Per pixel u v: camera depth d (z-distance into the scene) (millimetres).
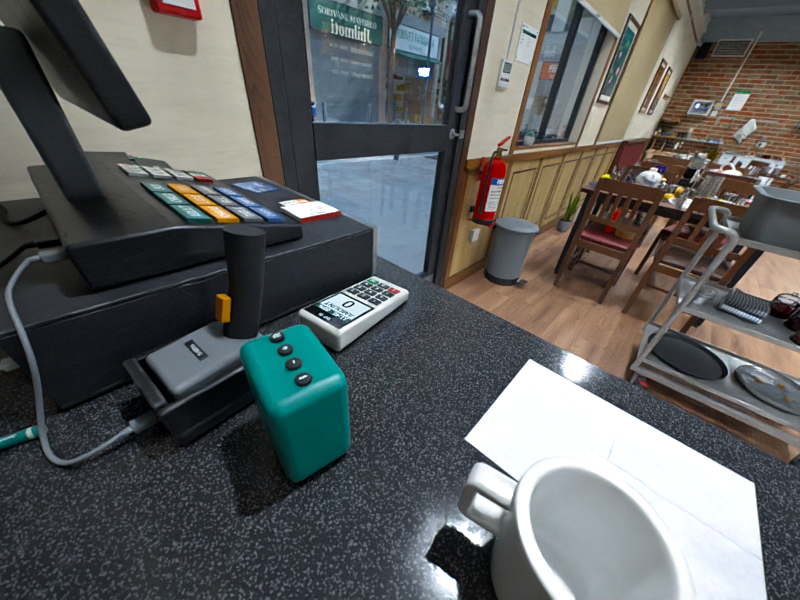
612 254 2198
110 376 306
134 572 203
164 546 215
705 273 1231
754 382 1471
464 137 1643
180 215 333
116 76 240
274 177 982
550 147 2630
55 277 302
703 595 220
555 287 2512
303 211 501
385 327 440
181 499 240
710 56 5757
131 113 255
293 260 406
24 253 333
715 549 244
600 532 200
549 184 3039
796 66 5191
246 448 278
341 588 206
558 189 3338
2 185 601
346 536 230
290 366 217
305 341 244
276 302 416
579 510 208
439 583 212
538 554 153
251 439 285
